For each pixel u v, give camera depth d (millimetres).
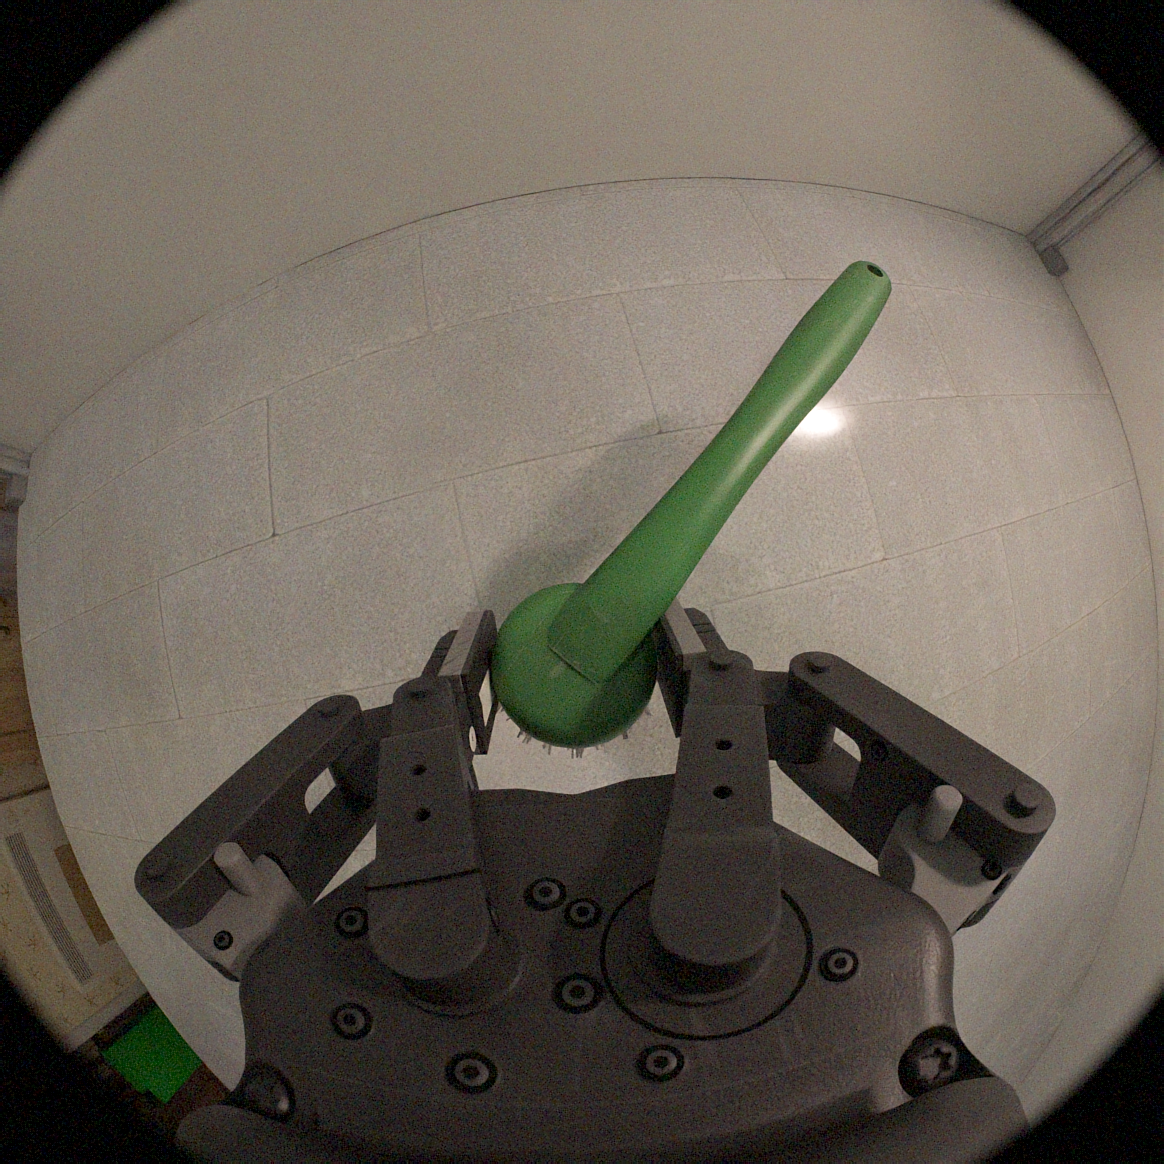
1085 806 255
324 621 257
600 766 254
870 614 263
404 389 268
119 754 243
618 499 265
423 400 267
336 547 260
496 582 261
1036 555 270
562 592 118
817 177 281
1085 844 251
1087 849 251
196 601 255
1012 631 265
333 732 76
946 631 264
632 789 63
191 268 217
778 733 84
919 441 273
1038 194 221
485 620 121
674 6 122
